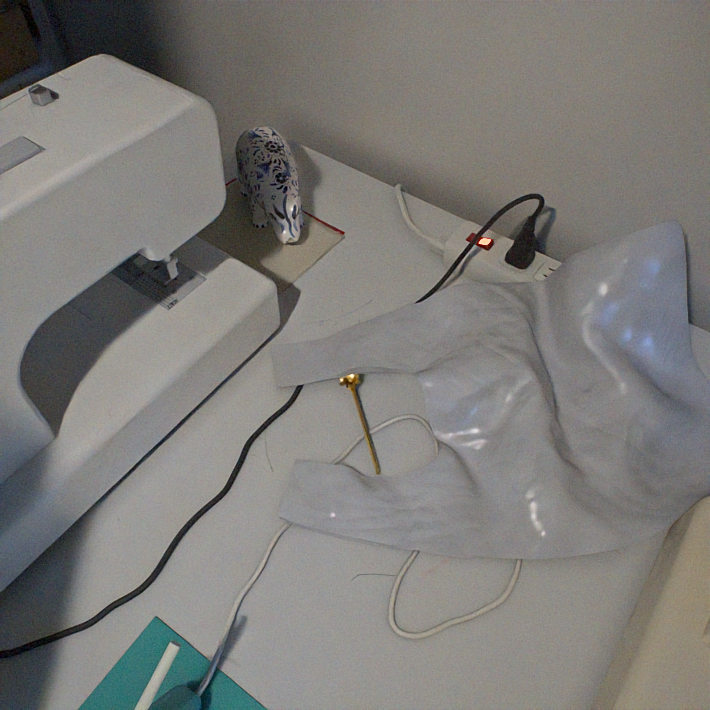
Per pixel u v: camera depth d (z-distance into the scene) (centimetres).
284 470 55.3
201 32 87.3
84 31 104.7
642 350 59.2
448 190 78.2
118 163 40.4
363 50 72.4
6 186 36.7
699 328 65.7
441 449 54.8
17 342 40.7
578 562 50.4
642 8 52.3
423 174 79.1
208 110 44.6
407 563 49.8
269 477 54.9
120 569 49.9
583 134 62.6
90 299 57.3
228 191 79.1
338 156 86.5
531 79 62.3
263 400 59.9
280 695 44.5
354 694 44.5
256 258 71.7
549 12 57.1
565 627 47.4
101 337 54.6
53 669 45.4
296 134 88.9
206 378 56.8
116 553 50.7
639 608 45.2
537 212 61.9
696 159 57.5
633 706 37.4
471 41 63.6
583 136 62.8
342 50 74.3
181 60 94.0
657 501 52.3
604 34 55.4
